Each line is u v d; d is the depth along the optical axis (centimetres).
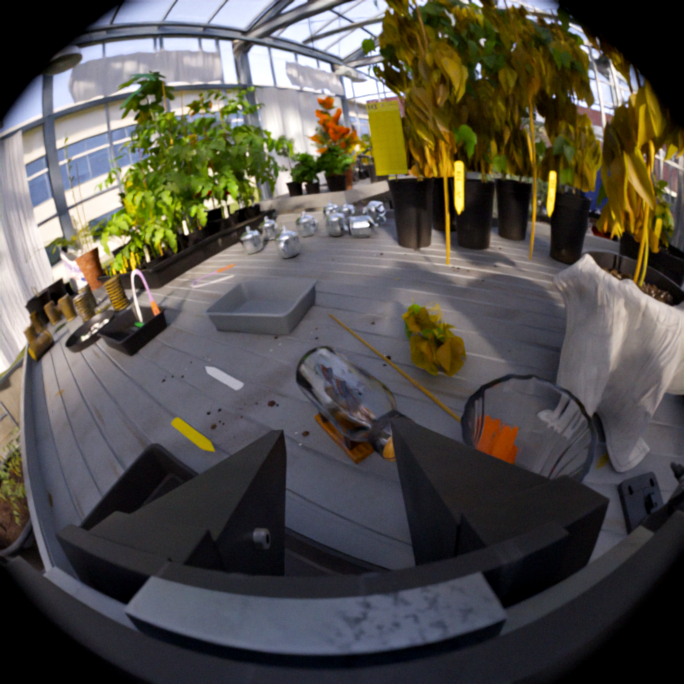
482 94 54.3
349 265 85.5
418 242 89.9
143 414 43.8
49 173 142.3
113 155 196.6
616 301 20.1
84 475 32.0
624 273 29.1
